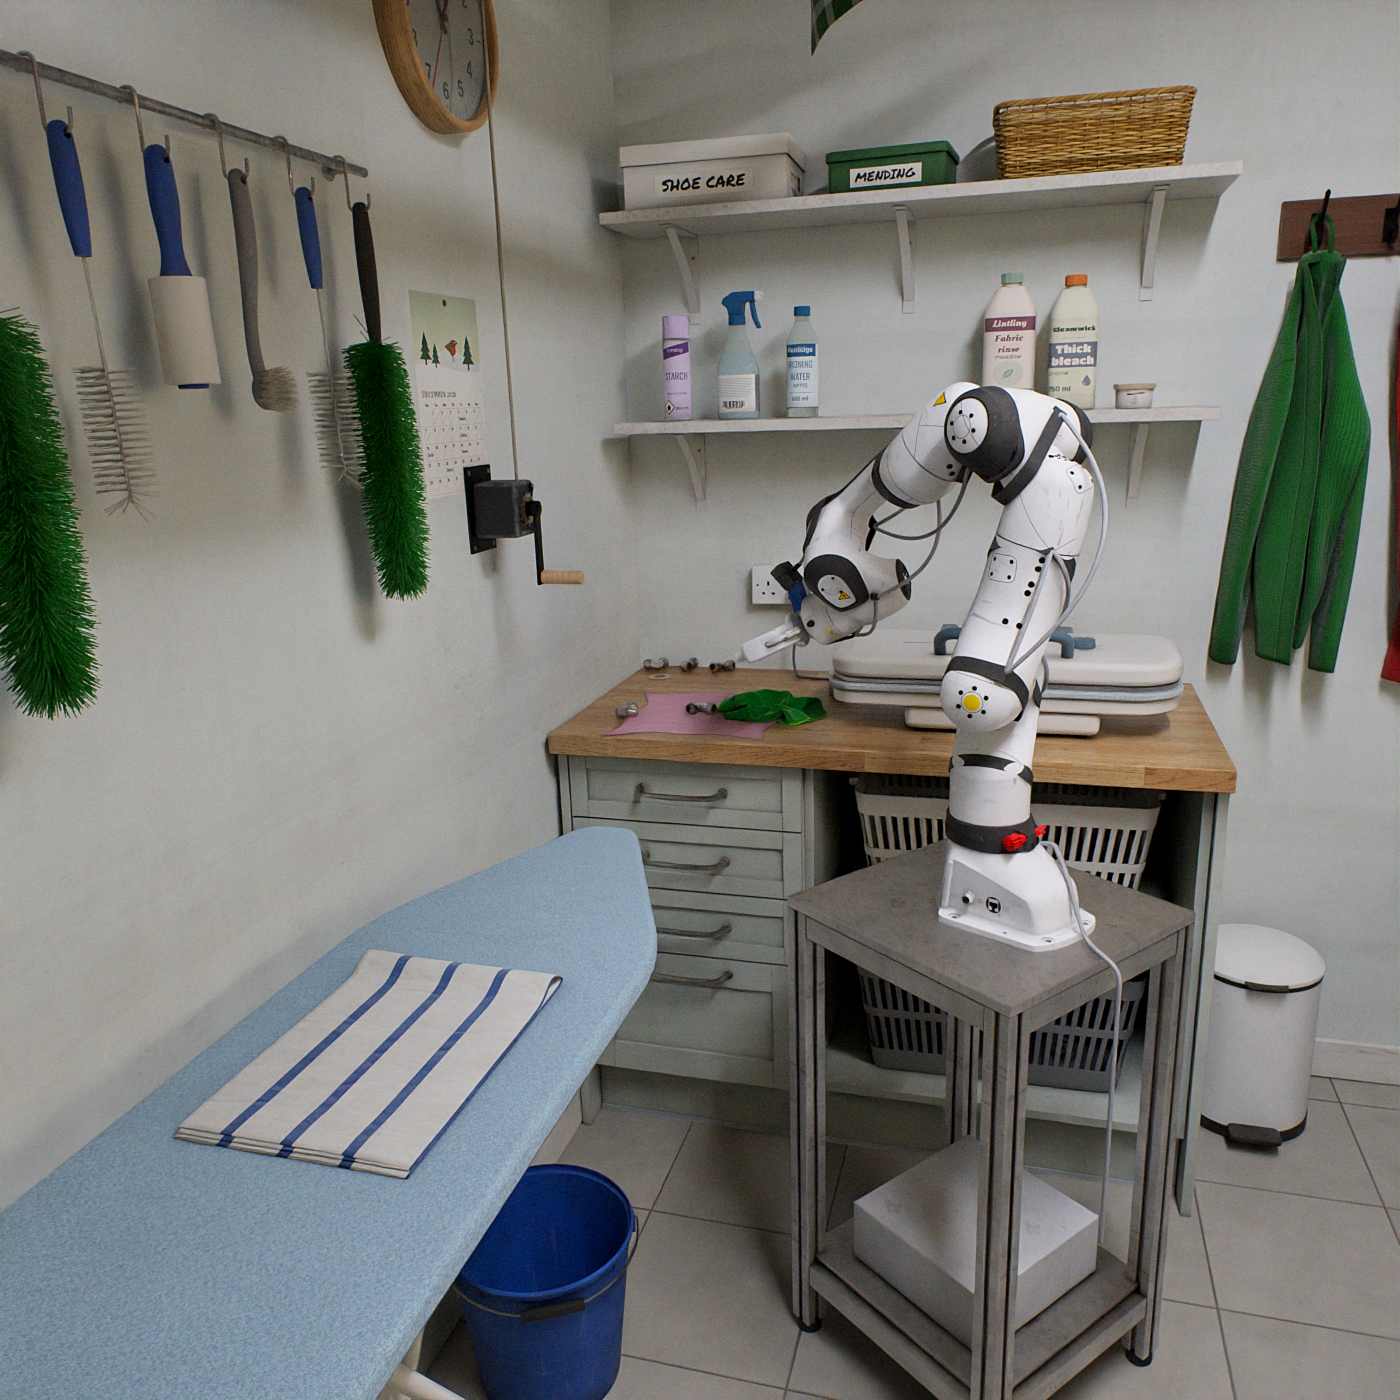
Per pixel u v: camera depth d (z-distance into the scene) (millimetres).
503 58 1884
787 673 2546
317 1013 1160
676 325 2297
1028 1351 1620
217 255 1250
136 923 1175
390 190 1575
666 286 2439
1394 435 2137
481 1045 1095
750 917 2176
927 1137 2259
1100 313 2221
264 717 1360
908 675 2038
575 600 2281
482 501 1823
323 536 1459
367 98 1512
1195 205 2129
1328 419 2041
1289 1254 1983
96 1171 940
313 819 1463
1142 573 2323
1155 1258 1710
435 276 1701
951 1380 1590
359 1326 772
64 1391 728
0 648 952
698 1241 2060
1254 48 2041
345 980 1241
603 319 2364
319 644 1460
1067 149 1978
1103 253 2192
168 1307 794
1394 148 2022
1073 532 1417
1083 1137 2166
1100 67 2114
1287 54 2030
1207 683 2344
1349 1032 2449
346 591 1513
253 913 1355
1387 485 2161
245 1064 1087
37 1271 832
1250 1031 2220
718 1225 2098
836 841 2377
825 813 2227
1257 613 2177
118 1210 893
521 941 1318
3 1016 1025
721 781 2119
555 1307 1599
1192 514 2269
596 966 1254
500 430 1929
